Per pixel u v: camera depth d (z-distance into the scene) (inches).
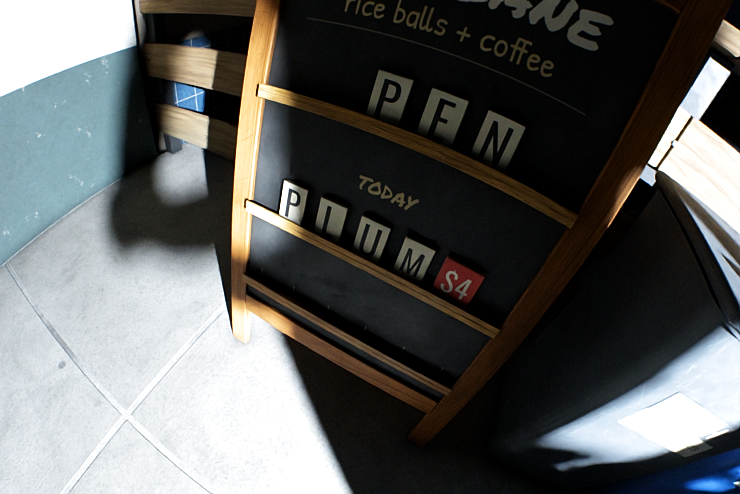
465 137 14.02
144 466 22.01
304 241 21.47
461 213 16.12
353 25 12.94
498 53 11.33
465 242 16.86
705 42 6.78
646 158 10.47
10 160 25.19
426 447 28.26
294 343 32.57
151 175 45.49
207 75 34.27
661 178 15.74
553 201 13.08
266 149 18.85
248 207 20.94
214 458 24.10
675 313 11.68
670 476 17.87
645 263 15.88
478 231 16.23
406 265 18.74
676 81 8.21
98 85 31.79
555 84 11.01
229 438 25.47
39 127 26.97
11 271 29.23
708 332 9.50
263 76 15.89
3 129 22.57
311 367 31.32
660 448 15.09
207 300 33.58
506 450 25.46
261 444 25.79
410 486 25.76
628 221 23.96
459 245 17.10
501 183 13.75
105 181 41.45
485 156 13.77
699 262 10.82
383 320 22.20
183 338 30.26
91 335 27.73
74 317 28.33
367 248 19.25
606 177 11.77
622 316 16.57
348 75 14.51
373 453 27.16
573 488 24.70
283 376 30.16
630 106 9.95
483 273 17.23
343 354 25.40
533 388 25.32
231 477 23.47
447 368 22.06
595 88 10.30
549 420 20.22
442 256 17.88
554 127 12.02
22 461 18.16
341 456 26.52
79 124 32.35
